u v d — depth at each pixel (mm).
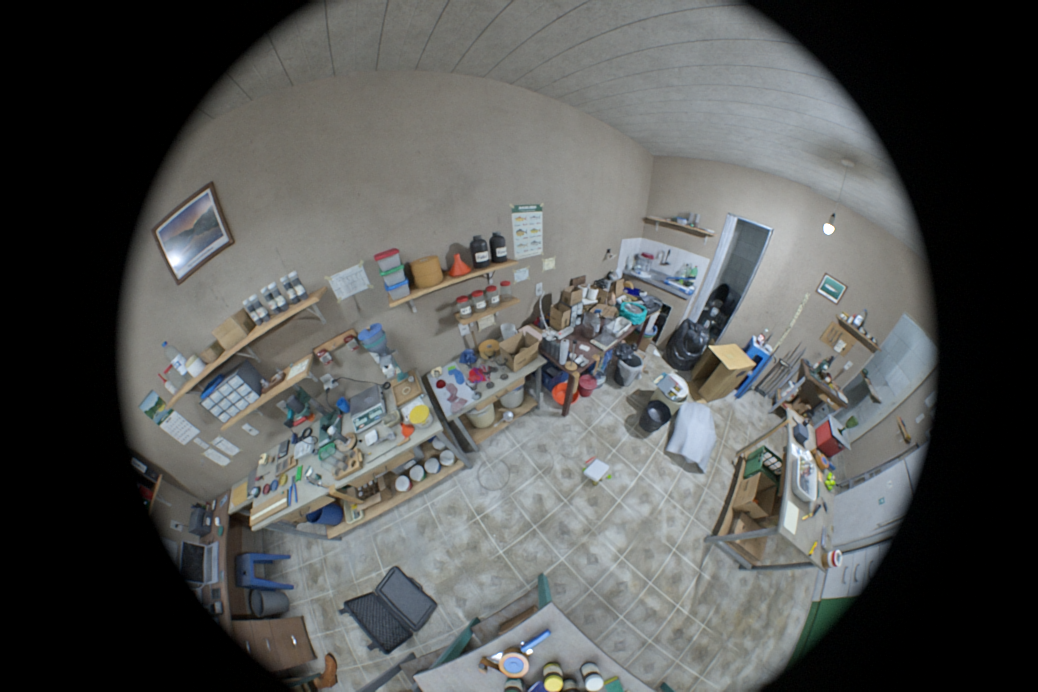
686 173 1515
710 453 1320
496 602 757
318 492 615
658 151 1493
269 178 276
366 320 977
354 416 943
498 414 1831
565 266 1843
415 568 883
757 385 1853
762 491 813
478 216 1088
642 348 2618
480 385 1366
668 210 1981
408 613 589
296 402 672
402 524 1136
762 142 449
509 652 250
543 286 1805
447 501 1335
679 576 720
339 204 579
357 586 645
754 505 704
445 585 821
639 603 649
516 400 1797
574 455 1639
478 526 1196
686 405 1737
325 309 776
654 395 1901
